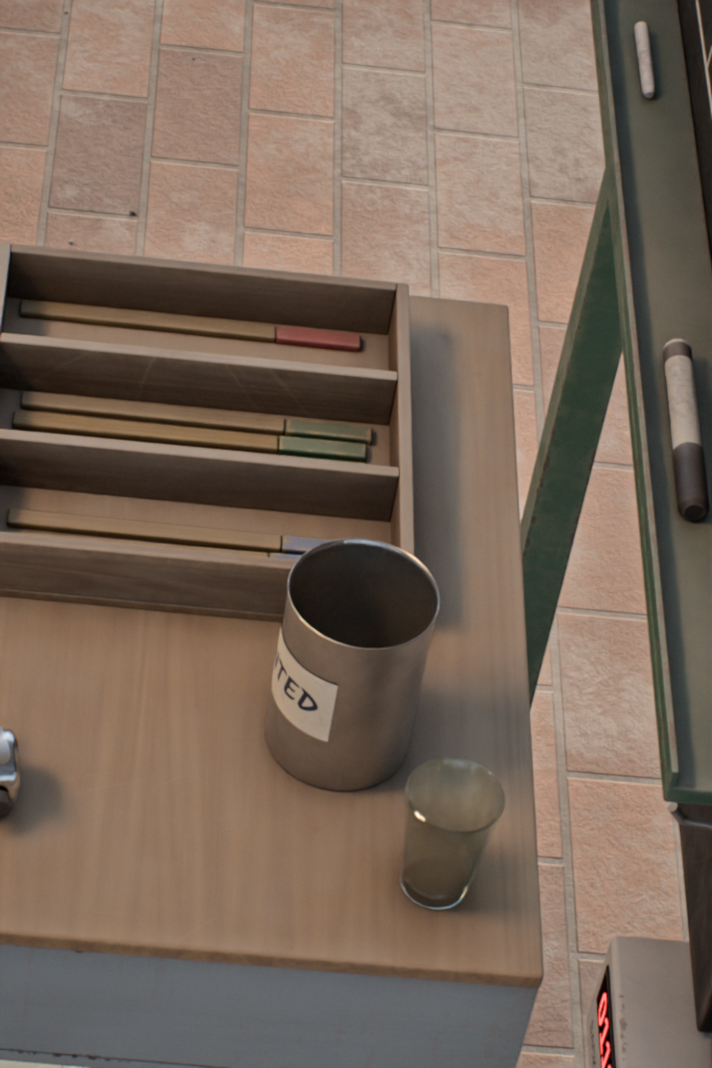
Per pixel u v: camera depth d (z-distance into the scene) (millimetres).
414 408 2221
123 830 1917
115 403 2163
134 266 2213
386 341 2256
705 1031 1747
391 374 2167
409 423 2135
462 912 1909
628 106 2006
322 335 2241
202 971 1884
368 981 1892
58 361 2149
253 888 1900
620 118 1996
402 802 1964
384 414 2186
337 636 1993
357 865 1924
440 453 2192
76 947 1861
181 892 1890
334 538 2109
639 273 1889
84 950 1863
